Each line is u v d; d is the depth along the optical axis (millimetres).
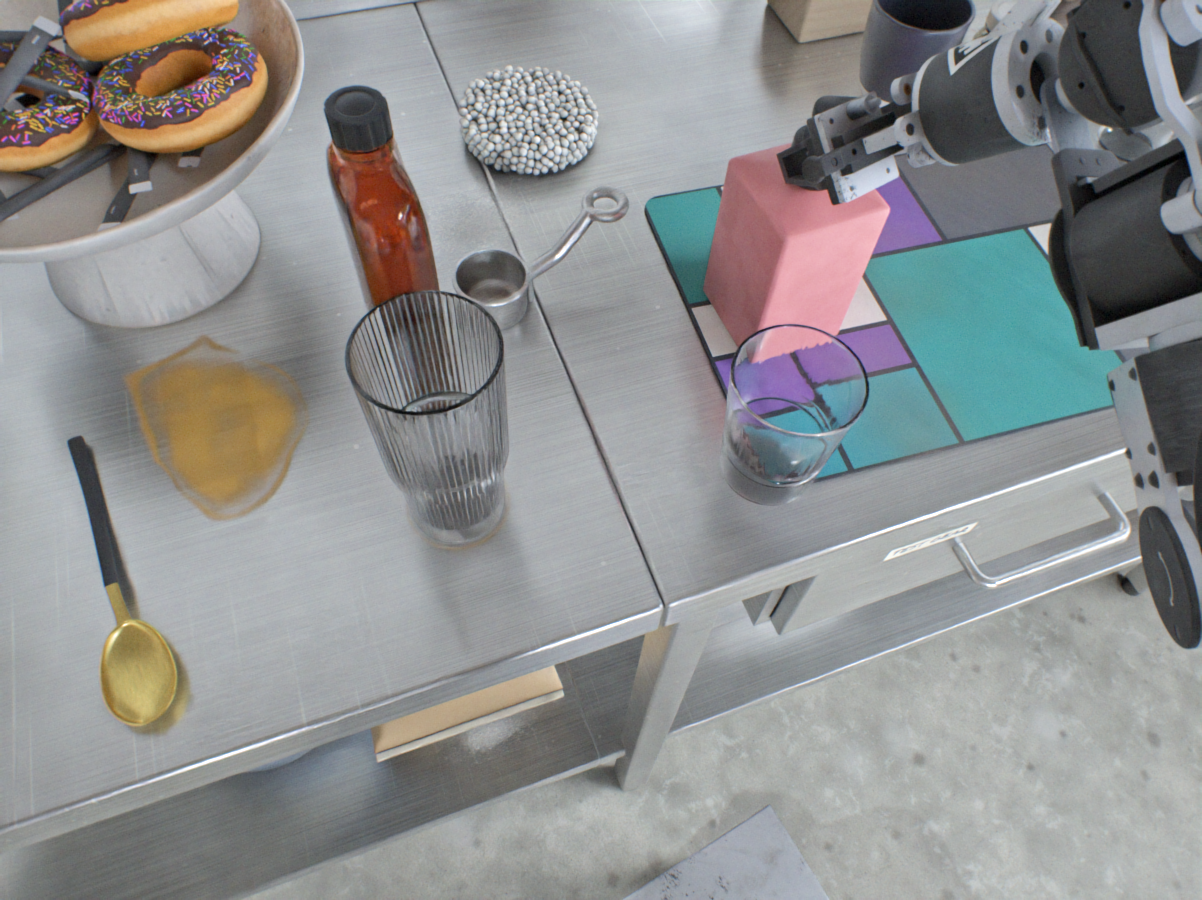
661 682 802
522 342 629
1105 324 375
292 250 664
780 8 849
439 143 736
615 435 591
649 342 635
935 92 421
